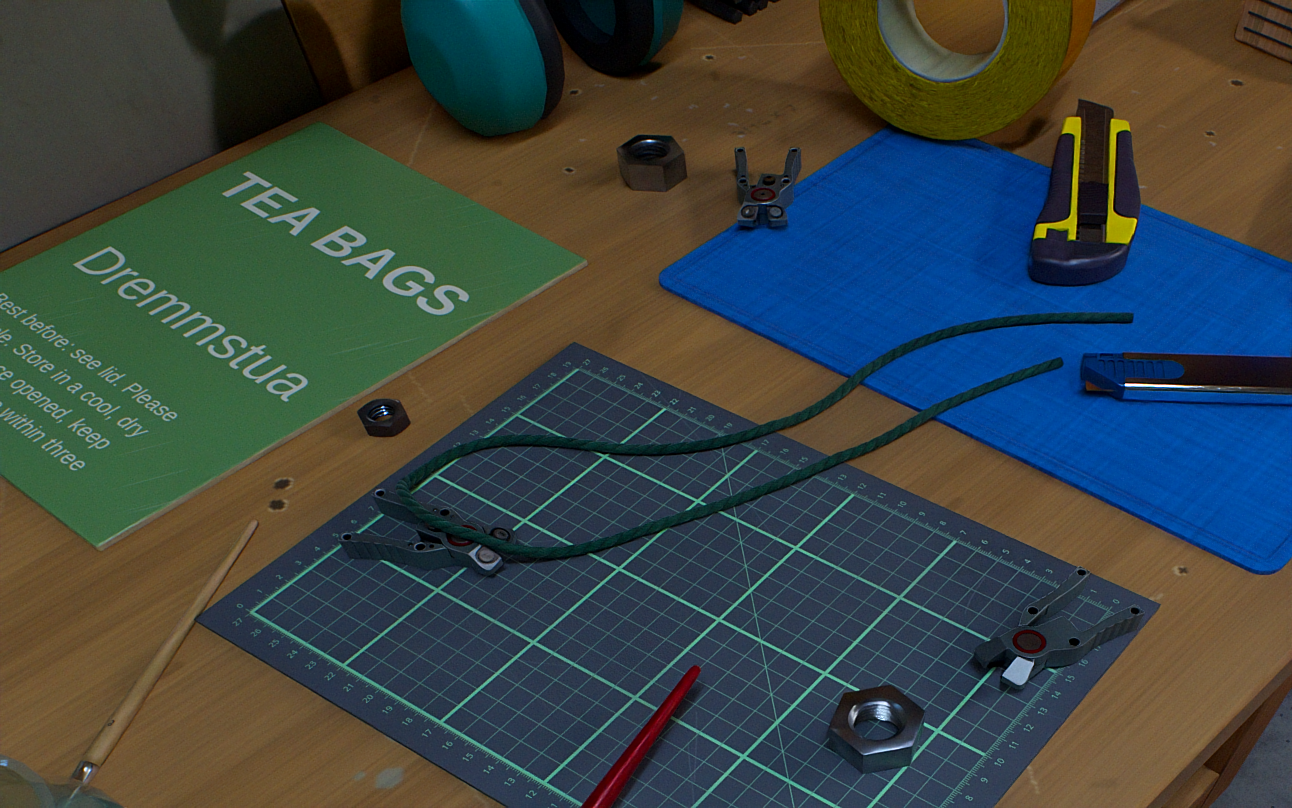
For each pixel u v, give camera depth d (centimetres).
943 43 73.0
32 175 61.9
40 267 60.7
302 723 46.5
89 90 61.3
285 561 50.5
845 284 60.3
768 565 50.5
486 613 49.1
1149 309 59.3
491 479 53.1
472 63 61.6
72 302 59.3
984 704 46.7
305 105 69.8
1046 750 45.9
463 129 68.0
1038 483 53.4
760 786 44.7
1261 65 71.7
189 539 51.5
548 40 62.6
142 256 61.2
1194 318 58.9
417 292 59.8
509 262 61.0
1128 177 62.5
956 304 59.5
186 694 47.2
